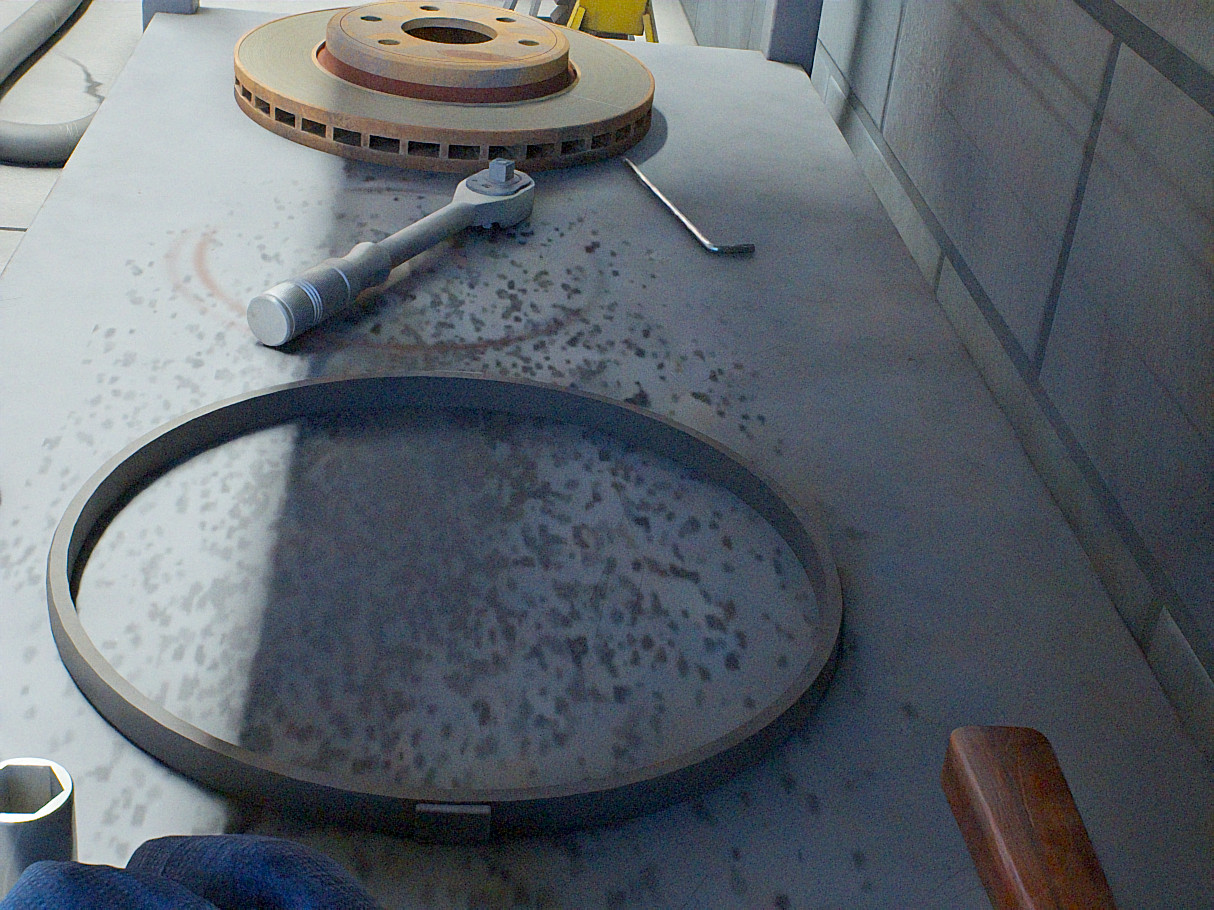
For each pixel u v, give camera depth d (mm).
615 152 1168
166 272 930
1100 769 629
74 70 1924
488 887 545
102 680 592
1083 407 889
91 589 665
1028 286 980
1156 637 787
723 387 875
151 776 575
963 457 834
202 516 719
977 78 1091
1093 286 884
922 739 634
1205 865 588
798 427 844
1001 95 1043
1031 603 724
